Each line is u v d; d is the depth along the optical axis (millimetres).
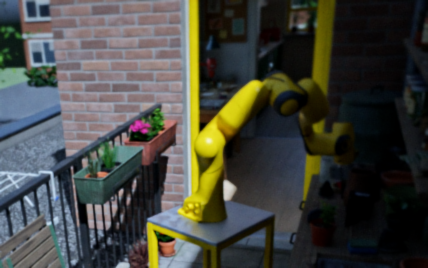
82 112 4107
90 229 4519
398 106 2335
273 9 9171
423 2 2983
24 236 2337
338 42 3294
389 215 2068
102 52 3853
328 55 3530
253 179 5426
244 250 3995
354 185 2240
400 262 1883
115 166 2939
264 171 5637
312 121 2152
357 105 3026
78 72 3981
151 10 3612
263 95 2030
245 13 6260
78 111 4116
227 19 6356
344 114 3115
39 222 2446
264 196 4978
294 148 6346
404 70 3232
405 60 3208
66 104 4124
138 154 3017
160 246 3948
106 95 3977
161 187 4131
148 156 3208
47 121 7923
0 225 4709
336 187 2582
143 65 3784
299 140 6651
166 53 3694
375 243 1958
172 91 3787
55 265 2518
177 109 3828
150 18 3634
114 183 2755
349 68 3332
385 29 3181
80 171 2726
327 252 1985
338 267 1960
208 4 6361
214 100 5303
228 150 6104
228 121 2098
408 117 2133
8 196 2232
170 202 4157
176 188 4090
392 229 2030
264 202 4843
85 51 3895
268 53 7712
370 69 3295
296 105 2007
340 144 2251
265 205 4776
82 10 3777
